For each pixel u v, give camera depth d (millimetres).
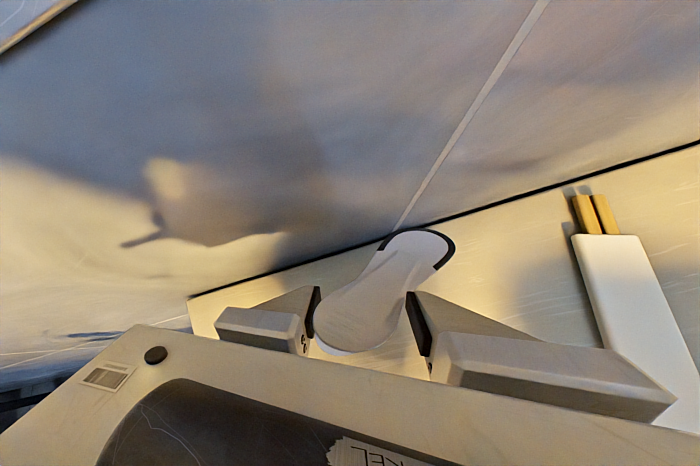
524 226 173
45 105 58
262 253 183
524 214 176
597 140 134
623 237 146
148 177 86
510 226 176
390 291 88
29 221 94
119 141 71
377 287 90
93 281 162
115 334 367
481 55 71
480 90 83
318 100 73
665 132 143
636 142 147
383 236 209
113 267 149
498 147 118
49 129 63
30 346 312
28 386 1160
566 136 123
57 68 52
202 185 97
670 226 146
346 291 90
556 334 142
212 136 76
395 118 86
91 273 150
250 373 52
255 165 93
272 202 120
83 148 70
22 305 174
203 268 185
